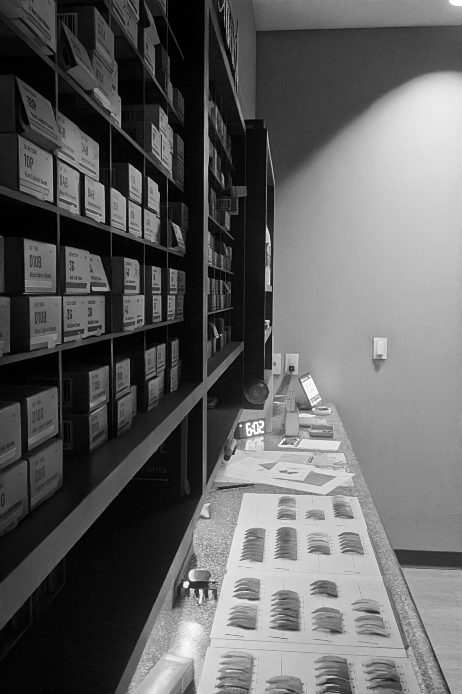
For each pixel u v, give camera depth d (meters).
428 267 3.410
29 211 0.418
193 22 0.884
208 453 1.182
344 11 3.146
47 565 0.334
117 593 0.627
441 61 3.316
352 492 1.927
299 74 3.388
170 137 0.812
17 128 0.379
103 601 0.611
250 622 1.133
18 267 0.363
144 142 0.658
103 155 0.661
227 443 1.278
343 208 3.425
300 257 3.468
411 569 3.527
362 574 1.350
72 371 0.496
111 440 0.552
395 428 3.498
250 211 1.706
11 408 0.346
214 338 1.363
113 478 0.458
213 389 1.734
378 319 3.457
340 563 1.405
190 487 0.940
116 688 0.476
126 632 0.555
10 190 0.347
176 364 0.851
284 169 3.437
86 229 0.541
